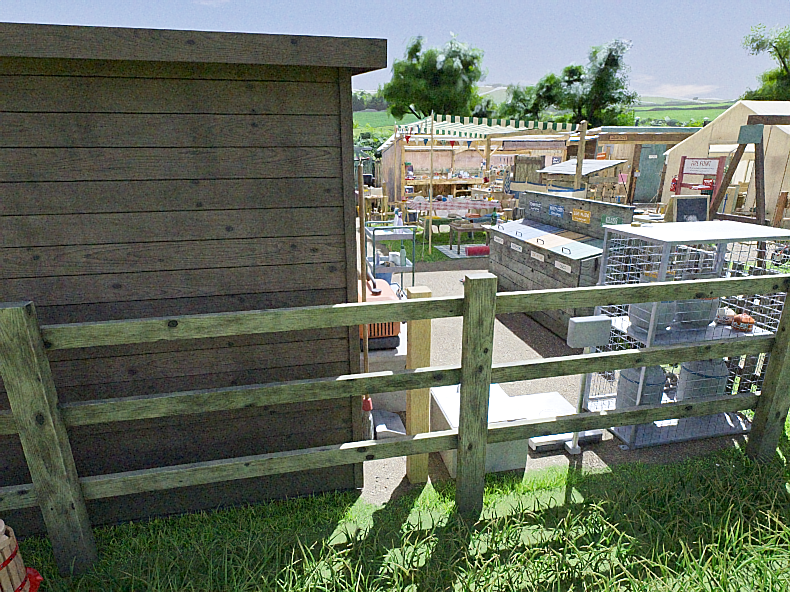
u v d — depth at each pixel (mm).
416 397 2279
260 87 1757
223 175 1820
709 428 2856
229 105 1752
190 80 1704
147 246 1843
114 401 1810
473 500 2227
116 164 1735
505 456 2498
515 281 5131
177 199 1813
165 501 2193
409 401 2306
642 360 2280
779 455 2638
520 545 2047
